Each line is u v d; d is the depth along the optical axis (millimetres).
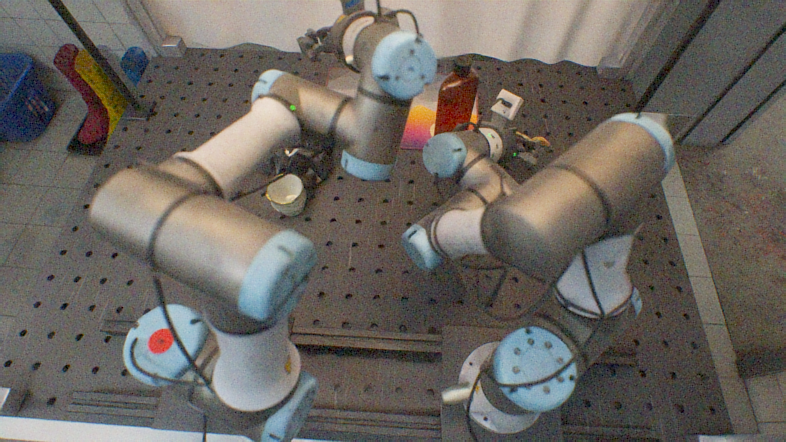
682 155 2050
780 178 1988
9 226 1819
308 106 461
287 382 438
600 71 1020
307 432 640
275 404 427
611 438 618
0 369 679
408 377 681
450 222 477
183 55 1052
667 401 666
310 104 460
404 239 539
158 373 454
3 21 1850
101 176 871
